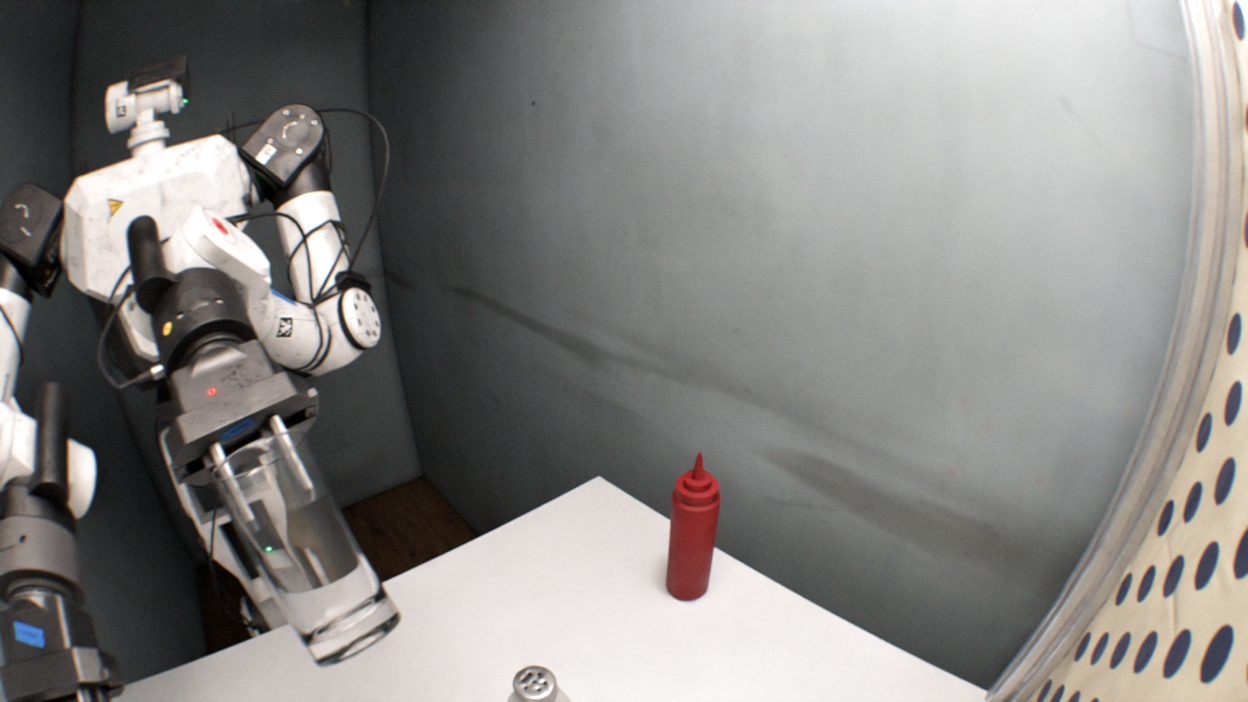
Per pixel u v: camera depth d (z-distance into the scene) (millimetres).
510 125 941
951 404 477
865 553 613
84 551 607
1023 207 355
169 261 303
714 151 622
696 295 725
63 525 188
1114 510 247
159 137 401
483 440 1490
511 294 1117
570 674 499
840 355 577
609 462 1018
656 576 640
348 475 1941
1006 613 448
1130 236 267
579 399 1032
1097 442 338
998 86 328
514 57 866
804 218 559
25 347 534
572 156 833
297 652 484
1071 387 357
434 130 1198
